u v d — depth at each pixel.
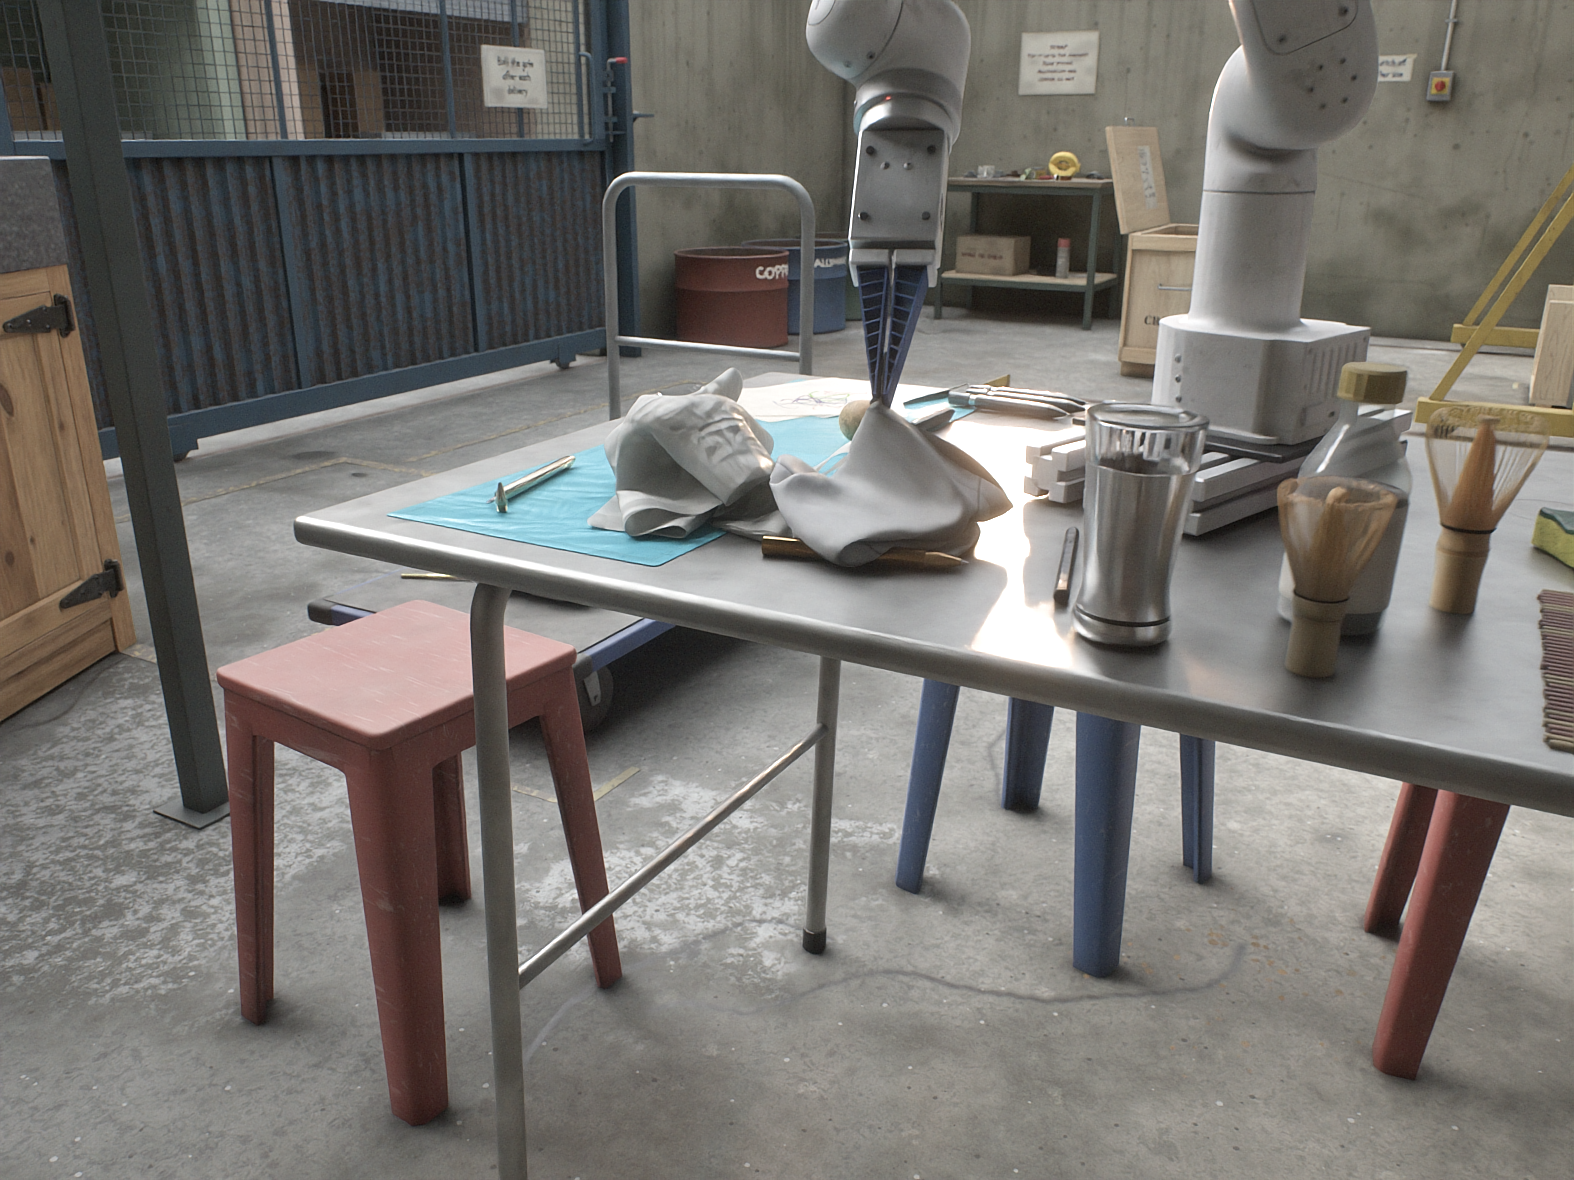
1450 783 0.579
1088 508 0.682
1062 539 0.875
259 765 1.389
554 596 0.818
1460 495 0.725
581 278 5.665
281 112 4.182
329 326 4.518
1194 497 0.866
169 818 1.954
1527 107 6.045
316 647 1.437
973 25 7.190
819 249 6.536
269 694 1.323
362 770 1.261
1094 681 0.653
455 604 2.295
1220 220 0.941
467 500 0.962
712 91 6.468
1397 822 1.604
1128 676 0.654
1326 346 0.925
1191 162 6.843
